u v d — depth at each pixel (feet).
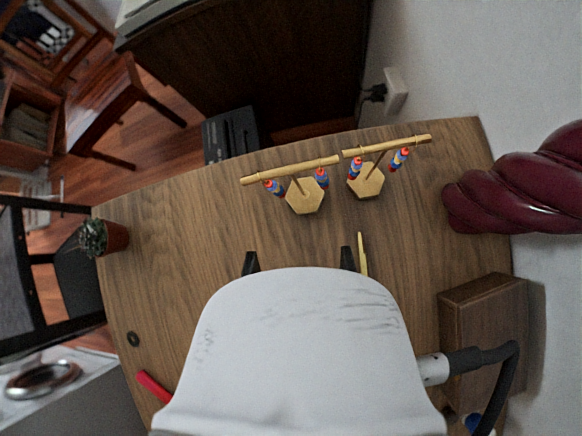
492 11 0.447
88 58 4.809
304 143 0.880
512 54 0.454
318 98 2.661
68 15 1.709
